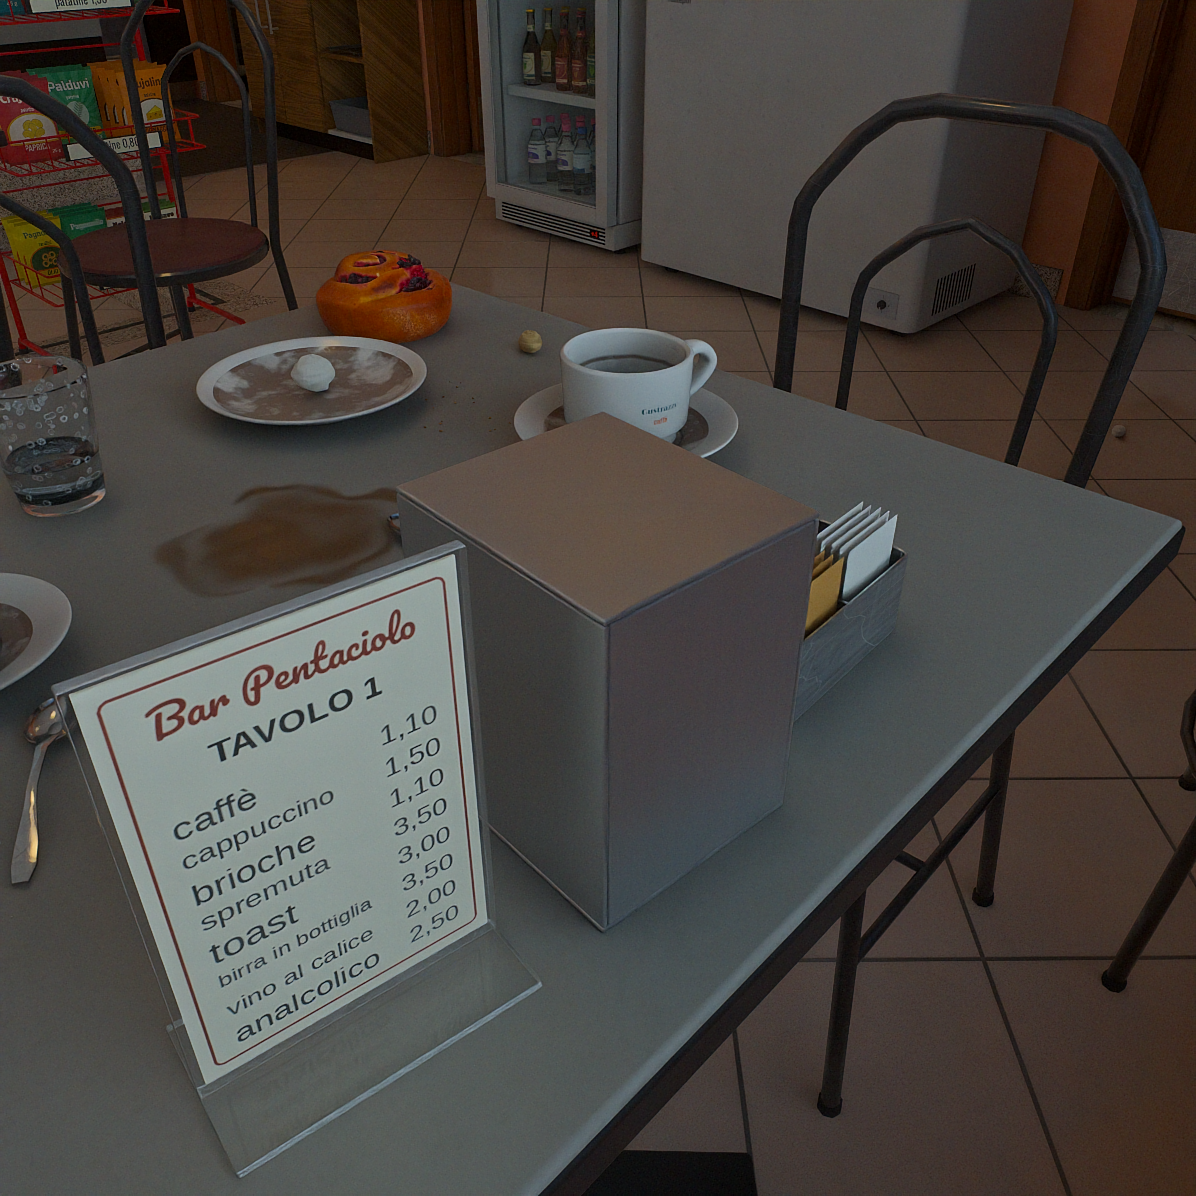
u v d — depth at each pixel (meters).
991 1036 1.173
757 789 0.410
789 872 0.403
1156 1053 1.156
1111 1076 1.134
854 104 2.727
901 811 0.431
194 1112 0.324
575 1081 0.332
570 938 0.377
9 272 3.924
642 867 0.376
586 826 0.357
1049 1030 1.179
